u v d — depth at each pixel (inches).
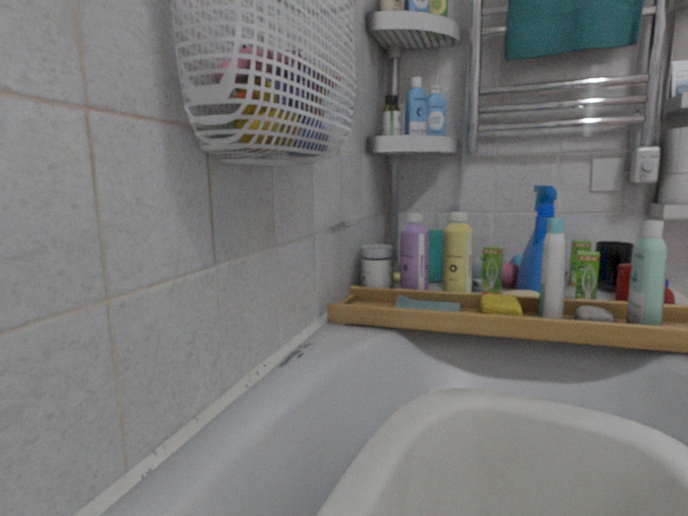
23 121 12.11
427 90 49.23
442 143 45.47
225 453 17.71
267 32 15.91
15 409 12.16
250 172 23.33
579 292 35.78
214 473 16.75
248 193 23.21
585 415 21.37
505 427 22.30
